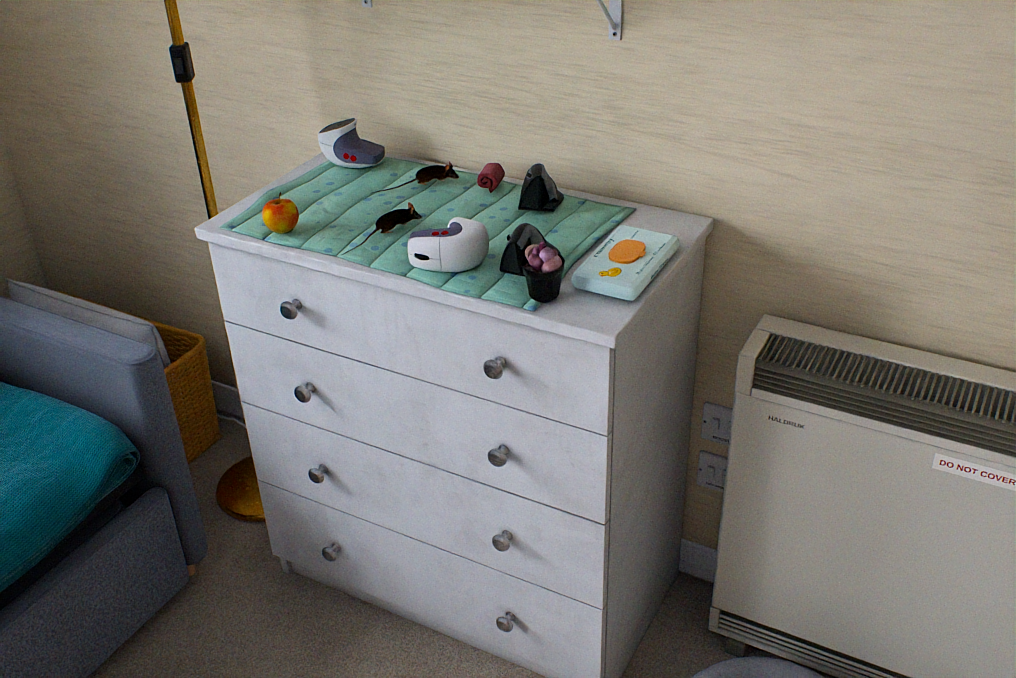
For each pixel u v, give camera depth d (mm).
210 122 2317
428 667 2098
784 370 1727
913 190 1638
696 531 2220
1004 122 1525
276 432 2045
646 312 1645
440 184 1955
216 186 2411
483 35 1873
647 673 2069
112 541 2010
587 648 1911
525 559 1871
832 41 1586
